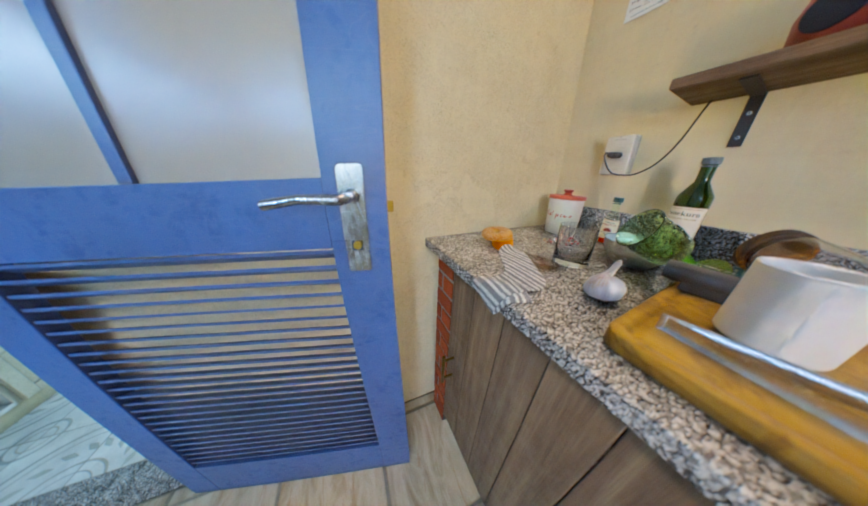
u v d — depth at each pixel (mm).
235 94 340
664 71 454
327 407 493
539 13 507
